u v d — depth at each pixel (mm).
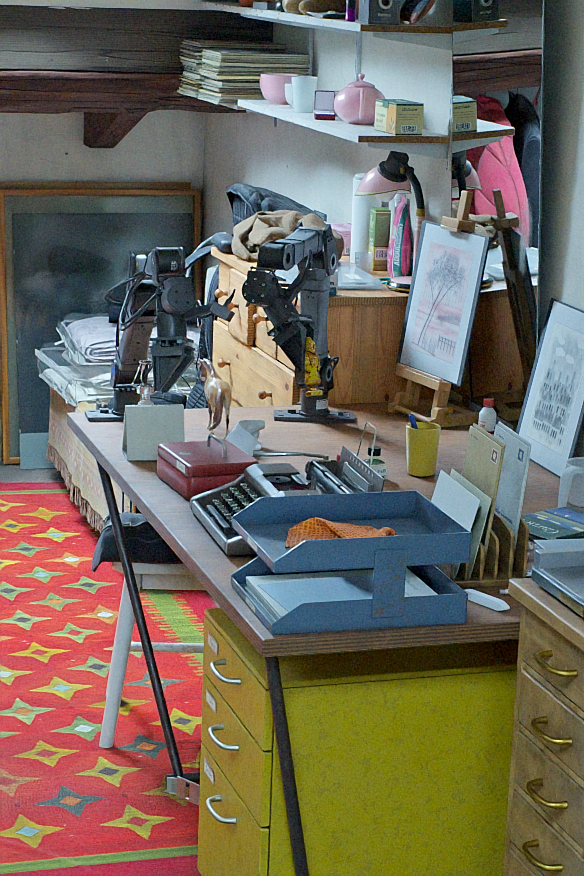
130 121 6577
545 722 3133
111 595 5684
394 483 4151
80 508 6229
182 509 3901
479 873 3572
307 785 3424
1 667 5092
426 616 3276
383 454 4386
